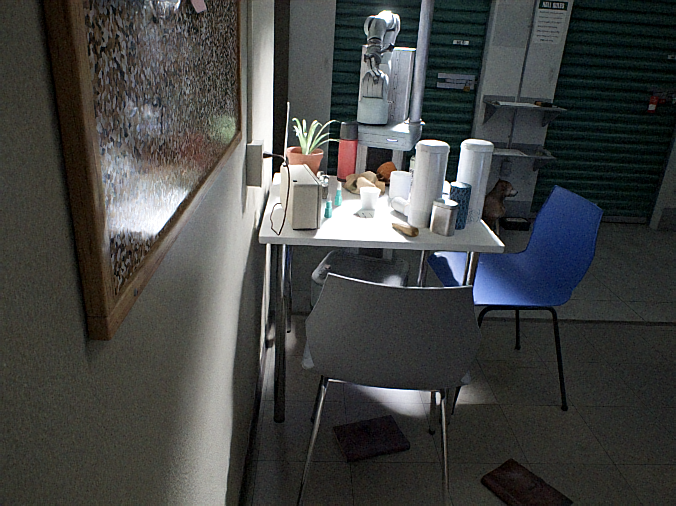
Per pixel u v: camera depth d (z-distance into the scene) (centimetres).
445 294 116.3
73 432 36.3
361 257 268.1
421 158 163.2
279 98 366.5
